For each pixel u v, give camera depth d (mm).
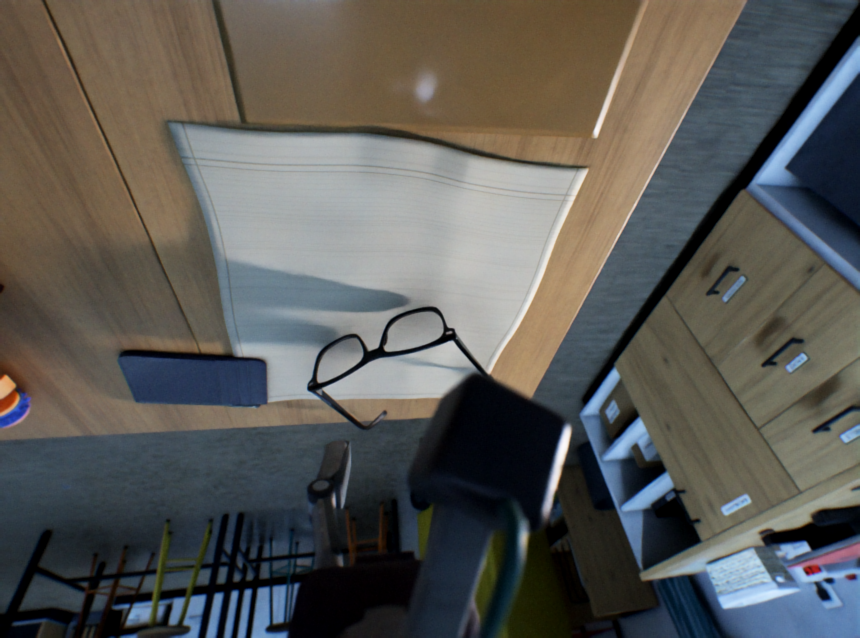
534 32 229
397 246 321
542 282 375
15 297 312
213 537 3349
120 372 389
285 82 231
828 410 1109
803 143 1244
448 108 253
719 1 230
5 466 2172
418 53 229
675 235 1599
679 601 2379
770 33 1109
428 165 276
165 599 4260
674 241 1622
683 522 2040
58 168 249
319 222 297
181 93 228
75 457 2198
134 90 224
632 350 1904
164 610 4225
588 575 2724
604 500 2898
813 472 1147
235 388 421
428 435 92
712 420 1474
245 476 2624
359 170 273
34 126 231
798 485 1186
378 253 324
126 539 3135
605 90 257
